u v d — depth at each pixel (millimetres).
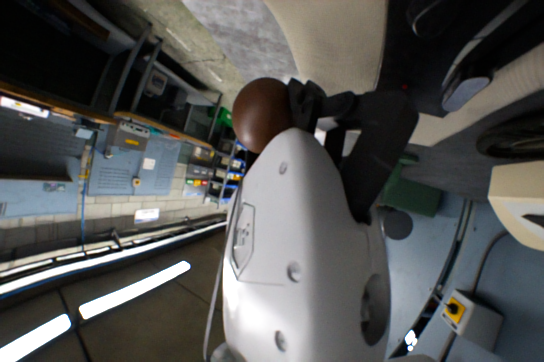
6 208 760
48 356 732
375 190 52
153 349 985
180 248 2798
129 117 1081
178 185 2477
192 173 2683
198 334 1341
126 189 1696
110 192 1519
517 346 224
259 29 110
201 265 2517
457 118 119
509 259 246
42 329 752
